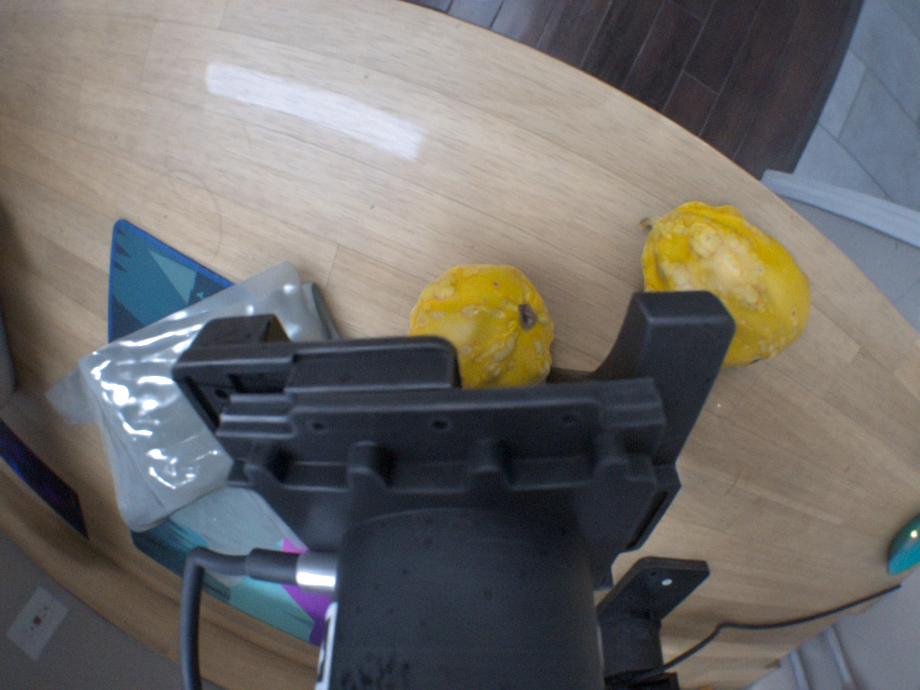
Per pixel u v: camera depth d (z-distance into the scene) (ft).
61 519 1.504
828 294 0.576
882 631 0.954
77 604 1.311
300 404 0.209
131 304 0.758
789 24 2.486
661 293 0.259
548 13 2.900
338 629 0.204
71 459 1.148
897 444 0.693
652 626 0.954
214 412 0.285
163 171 0.624
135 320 0.776
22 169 0.639
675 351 0.253
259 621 1.453
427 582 0.202
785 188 2.828
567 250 0.617
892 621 0.934
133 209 0.664
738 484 0.789
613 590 0.989
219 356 0.244
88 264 0.737
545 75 0.506
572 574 0.225
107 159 0.619
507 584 0.201
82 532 1.486
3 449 1.336
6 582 1.114
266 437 0.225
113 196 0.655
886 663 0.835
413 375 0.225
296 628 1.390
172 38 0.509
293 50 0.518
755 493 0.797
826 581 0.967
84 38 0.498
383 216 0.627
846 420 0.683
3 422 1.195
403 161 0.585
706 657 1.239
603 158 0.548
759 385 0.675
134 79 0.543
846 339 0.606
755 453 0.746
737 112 3.013
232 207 0.645
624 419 0.212
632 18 2.806
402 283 0.674
